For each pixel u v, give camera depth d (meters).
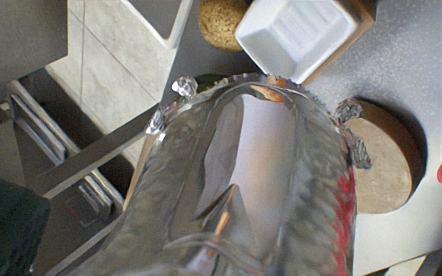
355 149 0.125
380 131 0.391
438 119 0.377
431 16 0.335
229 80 0.148
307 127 0.117
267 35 0.424
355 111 0.147
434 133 0.387
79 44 2.165
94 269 0.080
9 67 0.481
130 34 1.779
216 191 0.093
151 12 1.033
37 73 2.838
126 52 1.883
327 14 0.367
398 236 0.490
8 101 2.798
